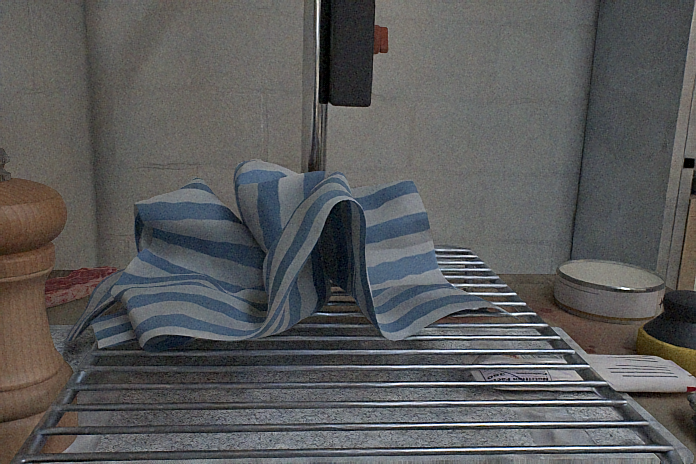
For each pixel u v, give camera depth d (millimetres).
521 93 1414
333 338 389
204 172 1395
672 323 487
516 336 400
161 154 1380
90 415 385
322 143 988
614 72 1316
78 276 614
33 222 312
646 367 443
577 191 1473
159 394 412
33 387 332
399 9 1356
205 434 369
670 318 491
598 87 1382
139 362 455
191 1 1319
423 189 1443
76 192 1261
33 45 1041
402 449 275
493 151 1437
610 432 387
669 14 1132
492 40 1385
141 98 1352
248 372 445
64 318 540
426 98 1400
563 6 1382
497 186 1455
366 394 421
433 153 1427
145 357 463
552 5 1379
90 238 1355
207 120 1372
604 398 338
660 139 1151
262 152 1396
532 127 1433
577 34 1397
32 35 1037
